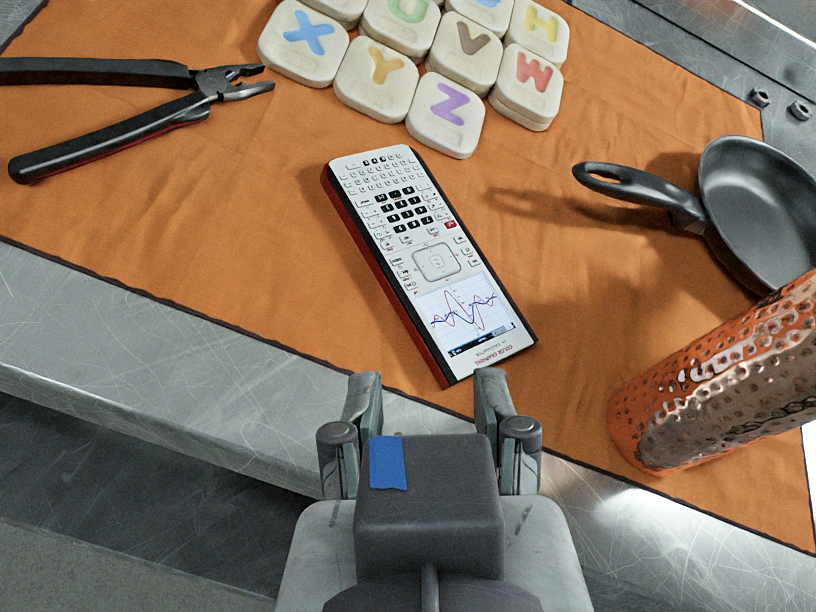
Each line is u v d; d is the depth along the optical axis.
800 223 0.714
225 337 0.417
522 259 0.545
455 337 0.468
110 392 0.376
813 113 0.866
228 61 0.522
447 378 0.449
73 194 0.421
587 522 0.455
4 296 0.378
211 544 0.967
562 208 0.592
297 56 0.542
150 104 0.475
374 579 0.142
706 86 0.790
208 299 0.423
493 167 0.582
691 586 0.463
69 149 0.419
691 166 0.700
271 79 0.530
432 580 0.135
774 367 0.374
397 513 0.140
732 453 0.534
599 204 0.614
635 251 0.602
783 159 0.708
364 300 0.468
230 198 0.464
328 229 0.484
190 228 0.442
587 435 0.488
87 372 0.376
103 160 0.440
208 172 0.468
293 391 0.418
